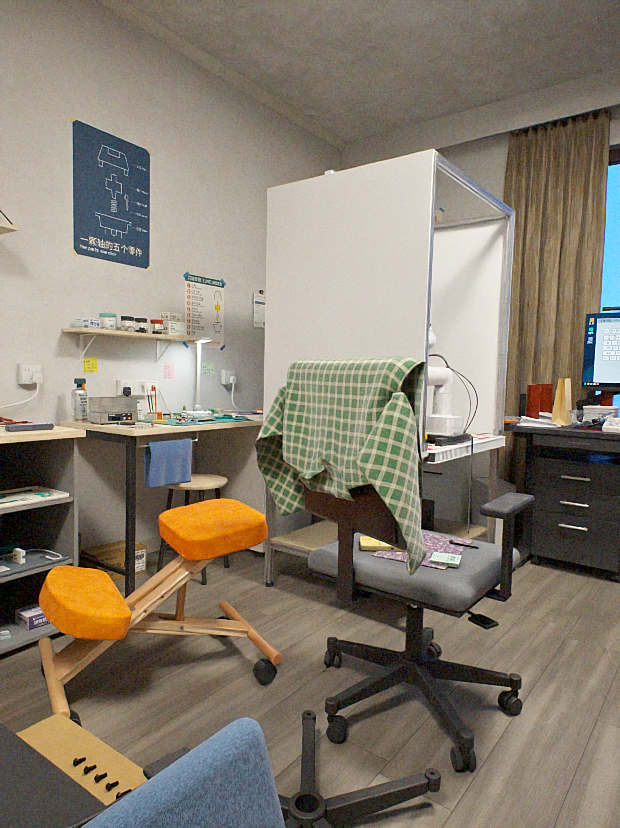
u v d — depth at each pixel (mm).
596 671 1946
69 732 1028
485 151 3818
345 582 1536
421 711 1681
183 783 504
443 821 1279
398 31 2884
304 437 1572
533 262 3576
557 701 1758
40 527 2226
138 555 2729
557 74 3264
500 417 2788
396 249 2117
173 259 3076
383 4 2683
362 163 4166
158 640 2076
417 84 3389
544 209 3570
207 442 3220
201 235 3224
